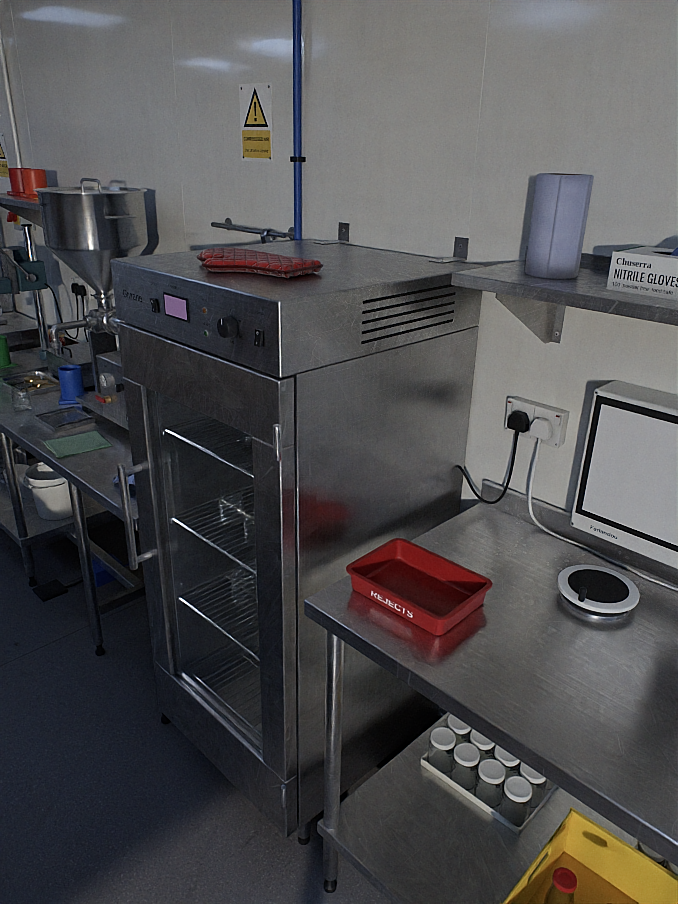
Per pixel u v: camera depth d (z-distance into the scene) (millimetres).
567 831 1585
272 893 1768
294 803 1725
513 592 1449
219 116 2173
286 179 2037
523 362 1638
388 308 1398
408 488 1649
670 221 1324
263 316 1235
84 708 2329
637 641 1312
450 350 1597
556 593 1449
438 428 1661
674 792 1005
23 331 3420
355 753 1860
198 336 1404
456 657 1261
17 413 2605
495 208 1579
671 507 1369
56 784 2053
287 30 1876
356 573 1413
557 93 1409
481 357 1719
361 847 1629
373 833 1663
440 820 1699
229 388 1372
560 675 1223
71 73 2734
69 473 2158
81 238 2254
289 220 2076
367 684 1794
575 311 1510
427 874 1572
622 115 1333
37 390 2775
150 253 2685
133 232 2334
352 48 1739
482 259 1640
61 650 2590
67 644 2622
